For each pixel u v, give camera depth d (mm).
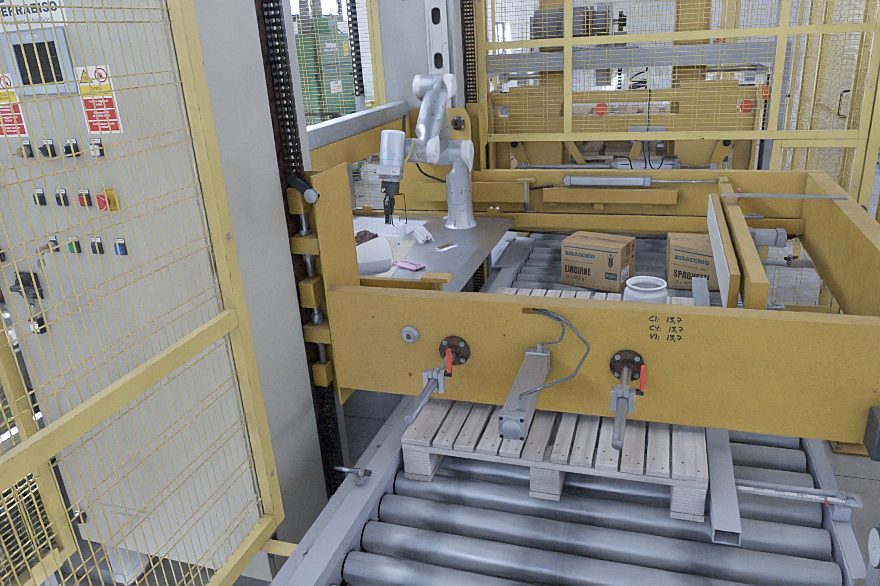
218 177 1369
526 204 3468
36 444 991
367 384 2033
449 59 3393
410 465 1867
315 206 1861
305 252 1933
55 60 1490
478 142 3619
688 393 1726
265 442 1599
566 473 1868
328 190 1924
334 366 2148
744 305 2008
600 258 3093
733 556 1538
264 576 1930
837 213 2502
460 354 1862
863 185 3250
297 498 2038
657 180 3247
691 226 3204
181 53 1266
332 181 1944
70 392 1896
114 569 2222
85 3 1416
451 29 3335
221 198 1383
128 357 1770
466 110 3575
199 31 1484
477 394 1925
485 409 1957
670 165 3576
